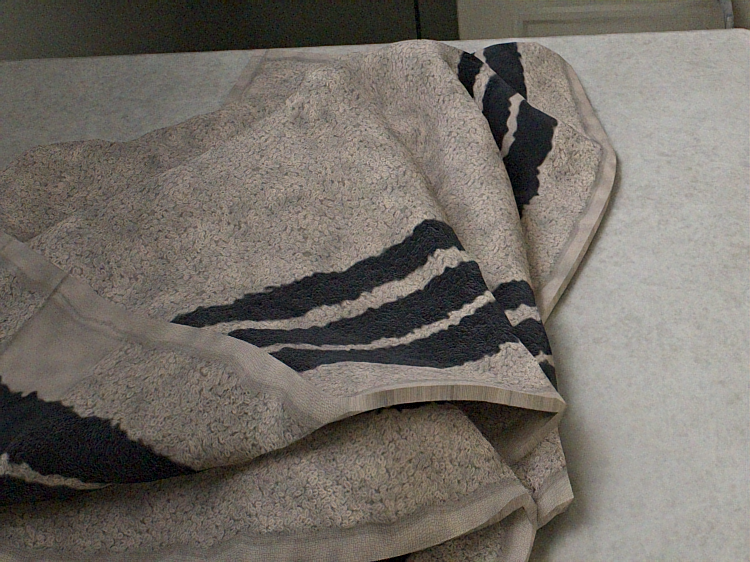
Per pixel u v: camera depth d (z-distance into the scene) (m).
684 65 0.610
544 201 0.500
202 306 0.376
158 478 0.334
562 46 0.619
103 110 0.543
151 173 0.454
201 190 0.408
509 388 0.373
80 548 0.334
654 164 0.536
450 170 0.479
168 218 0.399
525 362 0.391
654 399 0.417
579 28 1.128
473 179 0.471
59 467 0.328
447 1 1.704
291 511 0.328
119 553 0.334
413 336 0.395
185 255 0.393
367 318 0.396
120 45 1.130
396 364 0.372
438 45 0.511
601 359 0.432
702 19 1.148
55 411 0.337
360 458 0.332
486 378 0.383
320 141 0.432
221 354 0.342
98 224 0.391
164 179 0.408
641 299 0.460
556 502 0.363
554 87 0.563
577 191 0.507
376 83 0.518
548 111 0.554
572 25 1.125
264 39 1.676
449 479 0.345
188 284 0.385
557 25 1.122
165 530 0.336
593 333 0.443
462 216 0.457
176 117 0.542
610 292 0.462
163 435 0.330
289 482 0.331
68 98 0.550
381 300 0.402
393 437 0.335
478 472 0.352
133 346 0.355
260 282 0.390
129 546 0.335
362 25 1.695
